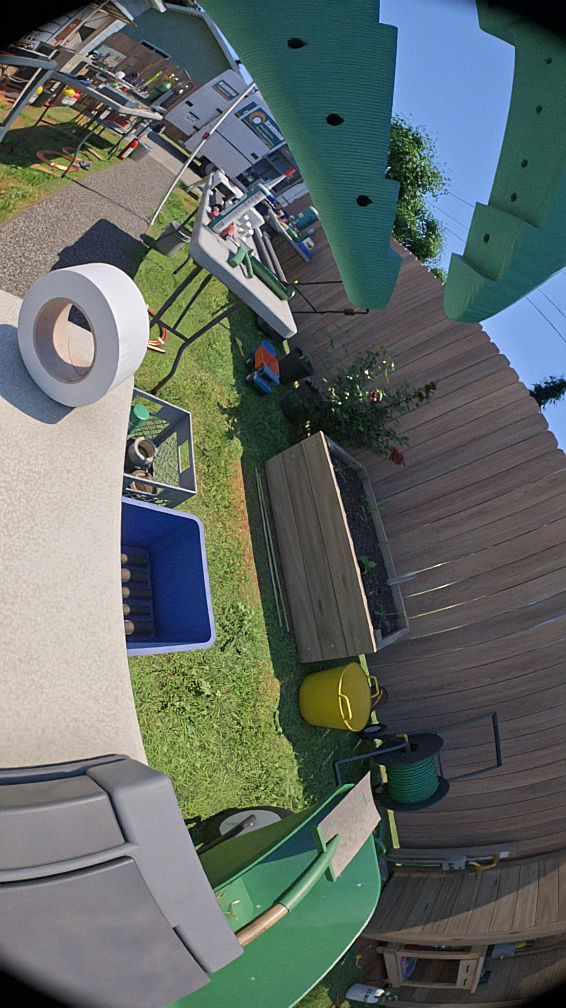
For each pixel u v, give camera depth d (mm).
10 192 576
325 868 339
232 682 1090
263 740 1089
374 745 1575
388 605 1799
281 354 2985
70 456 208
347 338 2701
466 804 1272
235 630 1208
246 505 1628
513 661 1452
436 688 1685
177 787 708
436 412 2081
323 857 363
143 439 1053
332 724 1239
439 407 2073
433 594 1858
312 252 3385
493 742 1353
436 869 1066
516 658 1446
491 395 1850
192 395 1561
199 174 3970
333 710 1219
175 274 1775
